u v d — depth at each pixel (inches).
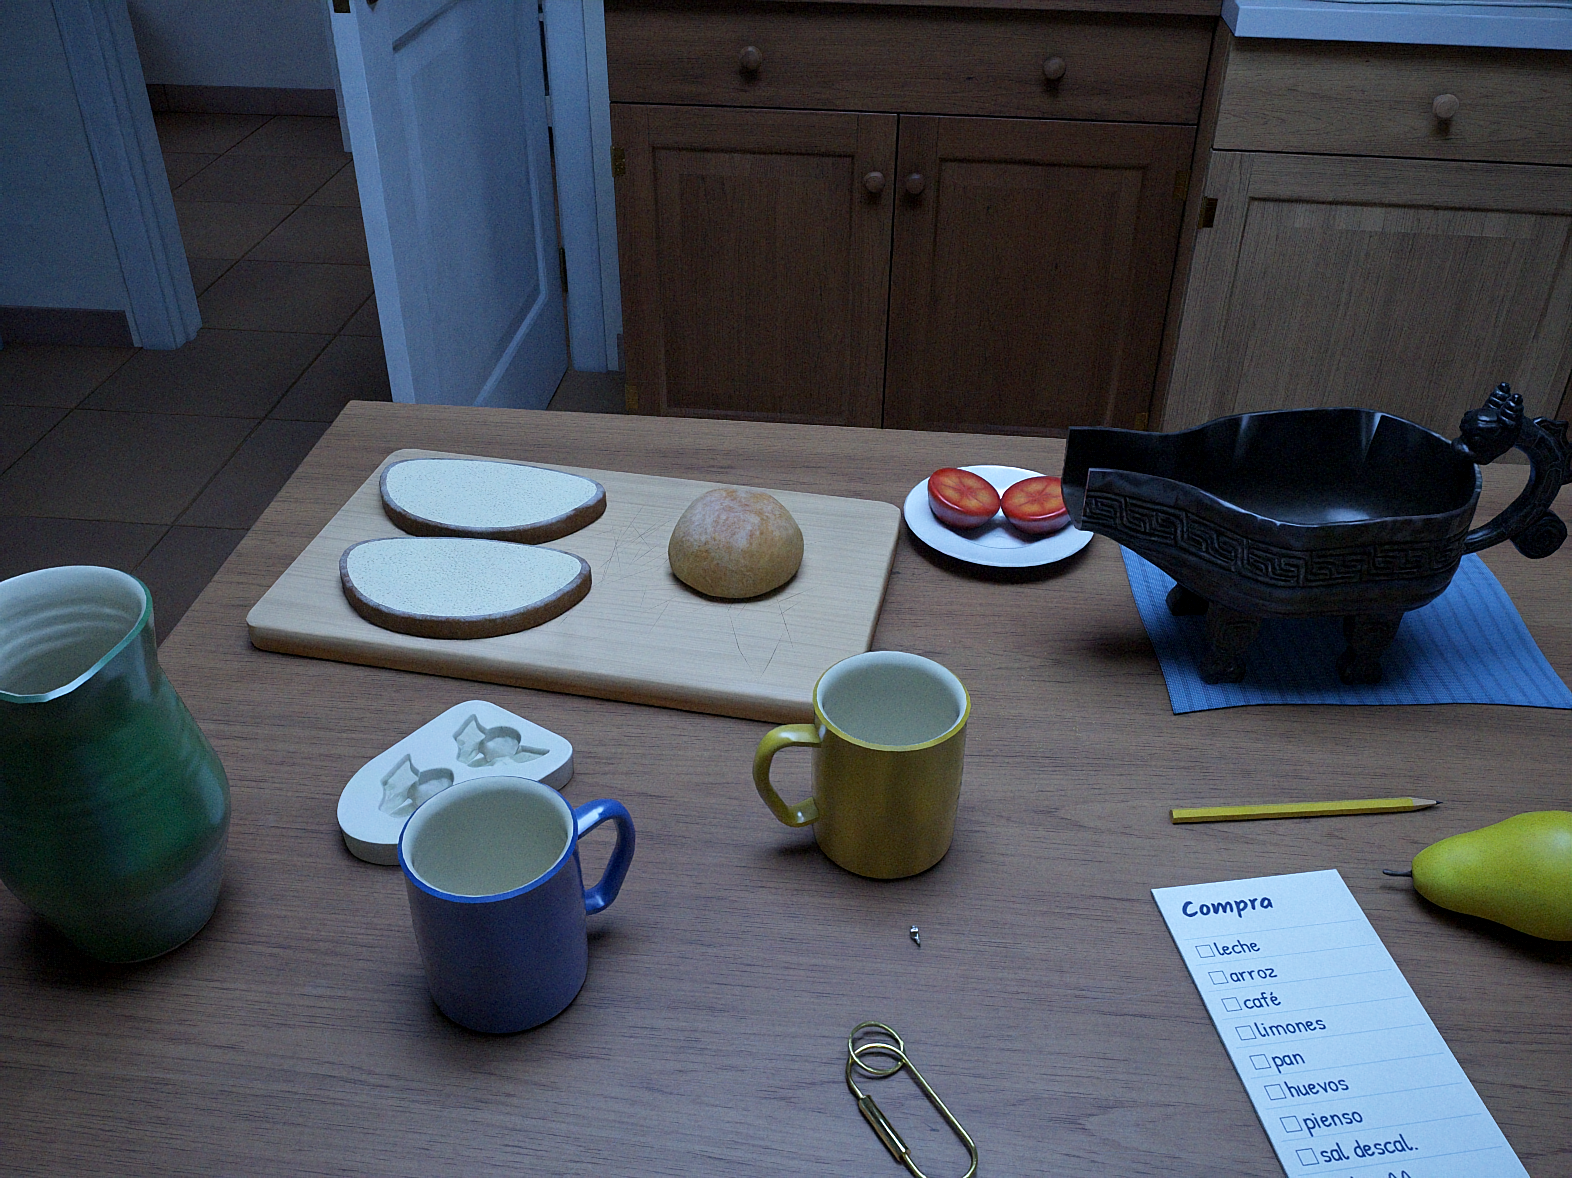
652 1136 24.56
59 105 108.95
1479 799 31.77
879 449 44.98
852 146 85.51
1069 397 93.51
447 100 83.43
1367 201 79.61
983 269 89.12
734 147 86.31
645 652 34.65
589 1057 25.90
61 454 104.90
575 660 34.36
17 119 109.93
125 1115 24.77
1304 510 36.98
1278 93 76.75
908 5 80.59
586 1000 26.97
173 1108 24.90
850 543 38.80
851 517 39.92
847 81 83.35
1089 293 89.30
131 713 24.89
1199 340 85.29
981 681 35.20
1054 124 83.55
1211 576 33.06
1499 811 31.45
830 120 84.76
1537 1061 25.93
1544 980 27.50
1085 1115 24.96
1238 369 86.20
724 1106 25.07
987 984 27.37
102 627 26.49
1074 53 81.15
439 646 34.78
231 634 36.56
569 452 44.66
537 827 27.02
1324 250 81.43
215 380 115.21
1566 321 82.26
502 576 36.22
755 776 28.79
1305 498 37.02
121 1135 24.44
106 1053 25.84
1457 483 34.30
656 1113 24.94
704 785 31.98
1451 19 72.82
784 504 40.48
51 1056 25.77
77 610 26.33
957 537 39.70
